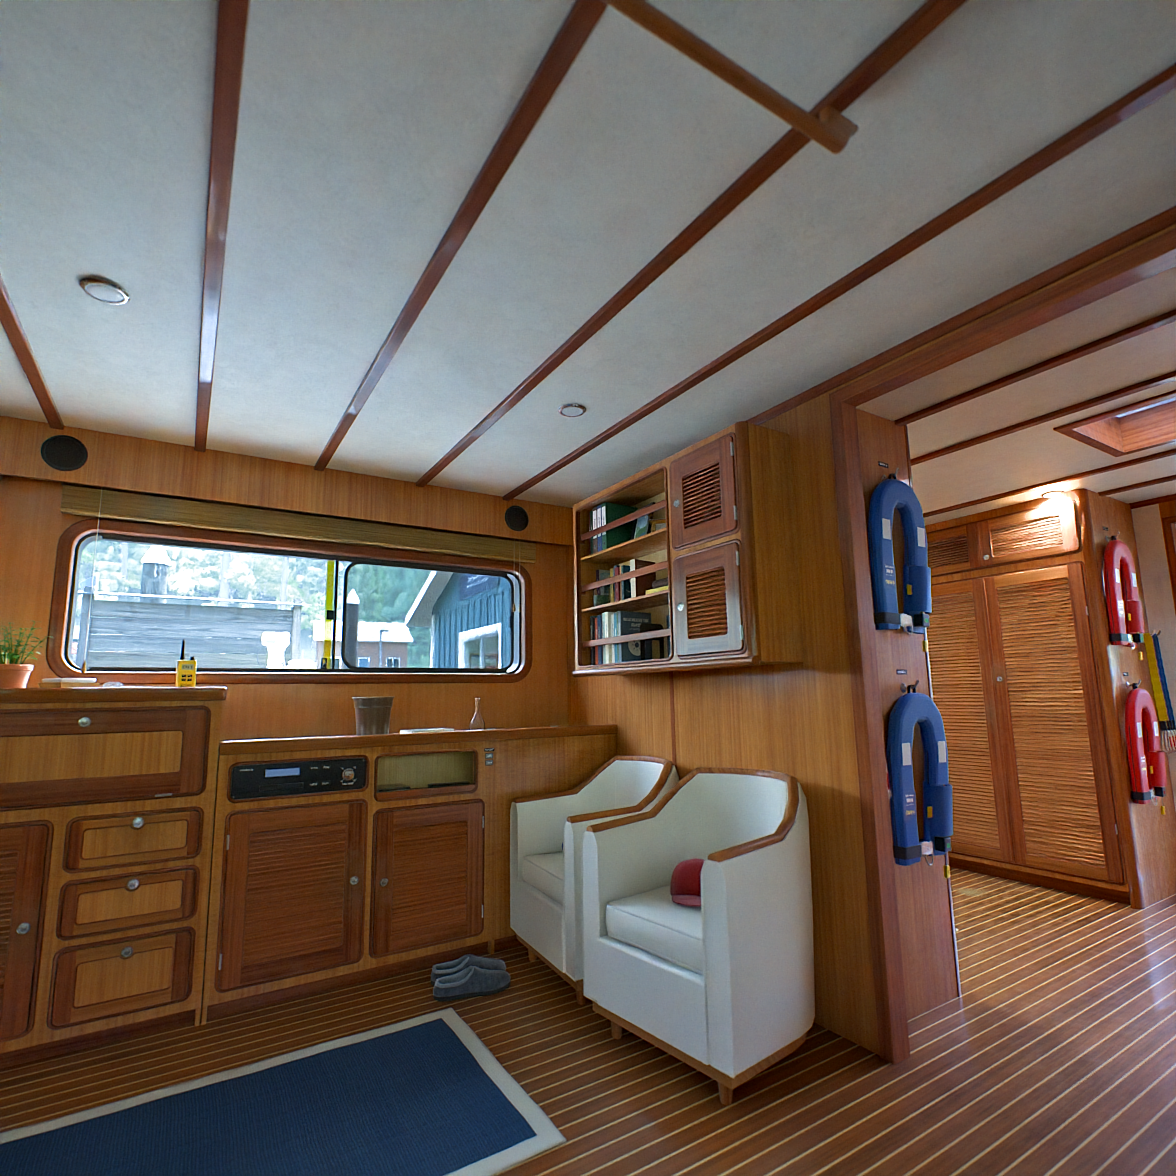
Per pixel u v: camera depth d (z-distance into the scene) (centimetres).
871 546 221.5
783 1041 169.3
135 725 207.7
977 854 361.9
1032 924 284.7
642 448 269.4
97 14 96.5
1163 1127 152.0
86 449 239.9
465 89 109.4
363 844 239.1
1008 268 158.3
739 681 240.1
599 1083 173.1
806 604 216.3
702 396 223.4
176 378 204.8
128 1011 197.6
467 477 301.0
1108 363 205.5
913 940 210.1
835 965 198.2
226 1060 187.4
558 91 110.0
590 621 297.4
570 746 292.0
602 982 193.5
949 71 107.7
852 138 120.4
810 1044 190.6
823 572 211.3
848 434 208.4
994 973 236.2
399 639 306.5
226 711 261.4
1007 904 311.8
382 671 299.6
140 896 202.8
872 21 99.5
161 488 251.4
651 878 213.9
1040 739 339.4
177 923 207.4
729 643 211.1
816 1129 153.4
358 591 299.5
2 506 233.1
